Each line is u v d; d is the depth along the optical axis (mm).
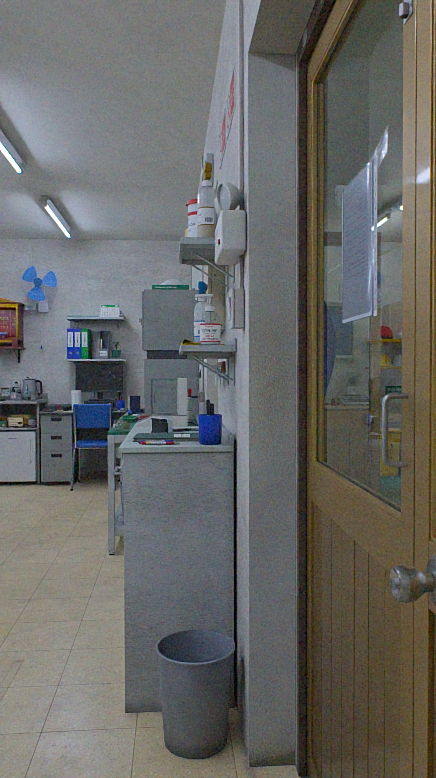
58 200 5283
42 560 3822
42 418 6285
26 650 2586
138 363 6924
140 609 2103
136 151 4115
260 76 1772
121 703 2170
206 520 2113
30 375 6836
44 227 6267
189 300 4951
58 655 2539
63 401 6871
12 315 6784
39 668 2428
